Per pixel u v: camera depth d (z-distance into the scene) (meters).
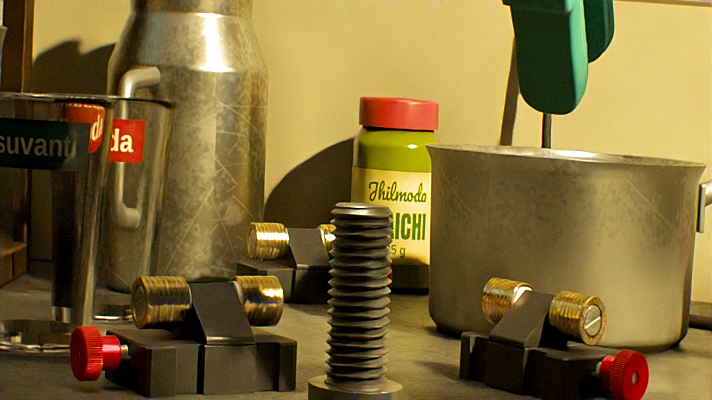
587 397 0.635
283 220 1.017
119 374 0.603
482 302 0.669
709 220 0.976
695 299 0.979
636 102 0.981
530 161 0.738
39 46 1.039
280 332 0.757
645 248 0.747
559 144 0.989
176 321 0.596
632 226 0.741
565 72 0.544
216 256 0.905
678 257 0.764
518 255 0.746
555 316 0.634
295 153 1.015
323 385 0.489
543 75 0.549
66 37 1.036
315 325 0.788
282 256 0.872
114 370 0.588
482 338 0.655
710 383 0.685
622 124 0.983
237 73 0.907
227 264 0.909
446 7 0.998
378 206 0.492
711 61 0.973
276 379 0.608
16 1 0.968
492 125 0.995
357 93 1.008
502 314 0.660
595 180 0.732
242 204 0.915
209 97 0.898
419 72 1.001
